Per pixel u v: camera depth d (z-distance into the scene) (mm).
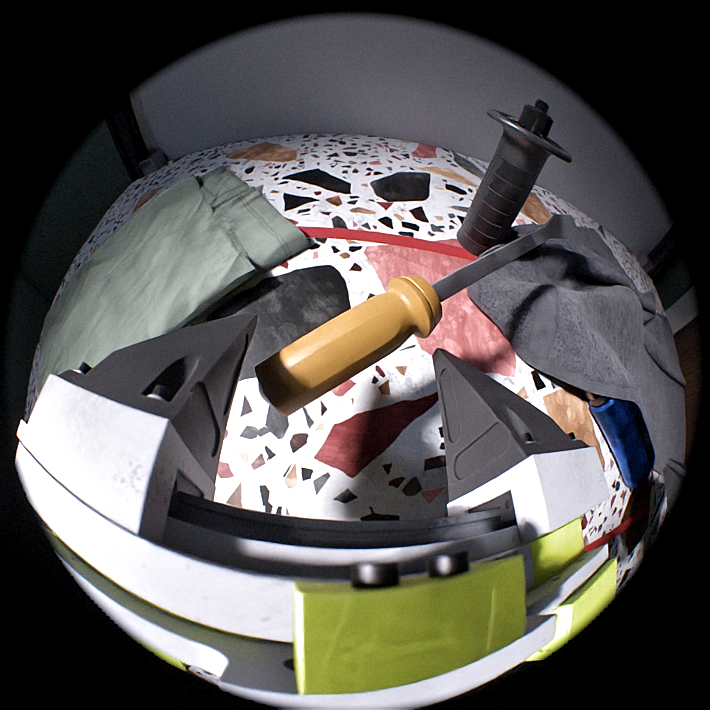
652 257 222
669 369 151
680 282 186
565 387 153
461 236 186
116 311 151
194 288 145
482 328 165
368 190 213
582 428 141
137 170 238
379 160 240
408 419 143
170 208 196
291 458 133
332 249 182
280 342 155
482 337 162
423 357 155
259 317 161
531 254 184
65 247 466
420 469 133
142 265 167
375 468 133
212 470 59
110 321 148
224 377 65
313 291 168
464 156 270
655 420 137
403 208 204
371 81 178
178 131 217
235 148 261
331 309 164
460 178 238
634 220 197
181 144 247
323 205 201
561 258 168
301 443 136
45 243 361
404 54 123
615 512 111
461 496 69
